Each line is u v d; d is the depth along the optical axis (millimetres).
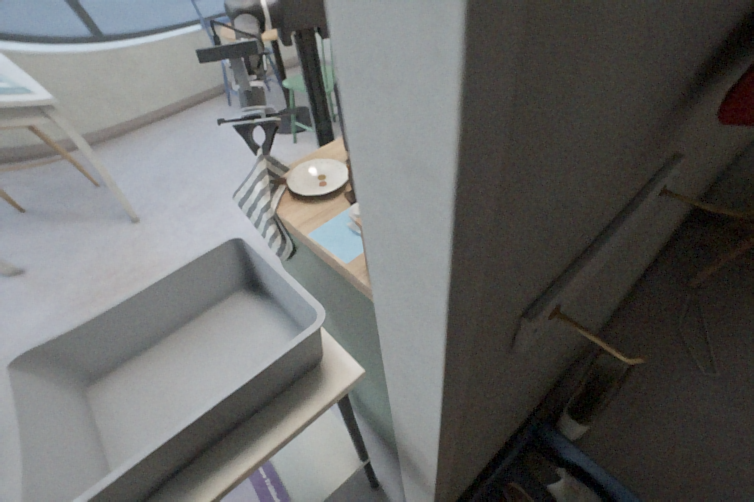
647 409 1404
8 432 562
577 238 527
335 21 235
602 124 373
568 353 1176
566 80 275
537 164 313
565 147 336
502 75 211
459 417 562
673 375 1484
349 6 219
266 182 871
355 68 246
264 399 670
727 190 1902
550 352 893
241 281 868
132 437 660
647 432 1351
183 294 786
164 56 3154
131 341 751
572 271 567
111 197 2591
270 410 683
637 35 322
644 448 1318
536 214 369
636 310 1699
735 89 506
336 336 1102
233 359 755
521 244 382
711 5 397
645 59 365
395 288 381
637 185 643
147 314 751
